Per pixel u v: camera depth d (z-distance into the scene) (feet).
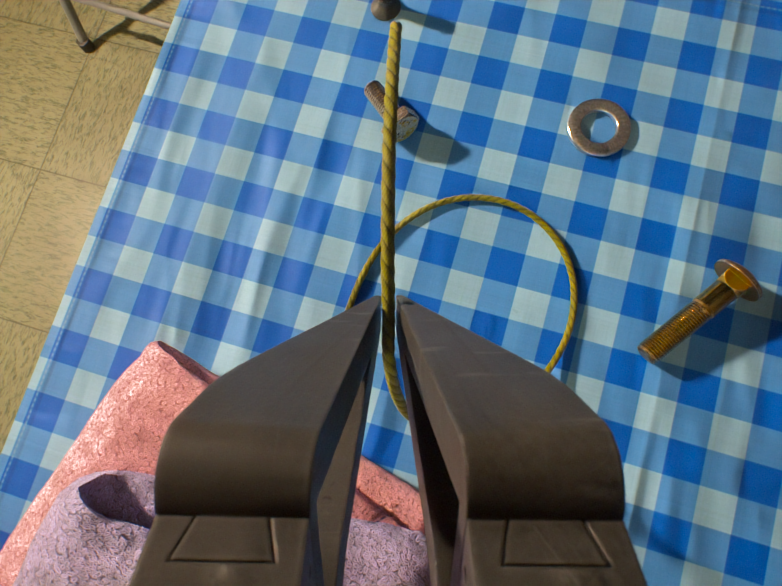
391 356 0.467
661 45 0.951
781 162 0.900
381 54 0.986
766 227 0.882
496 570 0.216
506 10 0.985
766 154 0.904
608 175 0.916
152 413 0.790
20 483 0.893
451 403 0.268
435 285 0.904
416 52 0.982
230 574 0.215
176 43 1.020
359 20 1.002
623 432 0.842
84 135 3.903
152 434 0.789
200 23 1.025
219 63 1.006
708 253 0.881
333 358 0.326
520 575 0.214
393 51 0.465
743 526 0.806
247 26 1.016
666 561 0.805
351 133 0.963
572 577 0.214
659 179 0.909
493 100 0.955
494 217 0.917
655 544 0.810
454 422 0.249
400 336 0.452
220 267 0.936
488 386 0.285
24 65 4.042
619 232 0.898
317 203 0.944
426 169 0.941
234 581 0.213
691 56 0.944
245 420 0.249
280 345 0.343
